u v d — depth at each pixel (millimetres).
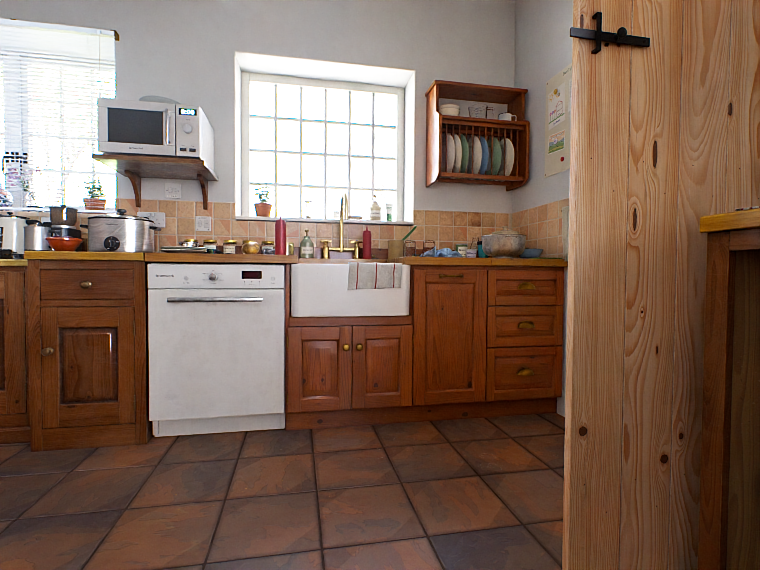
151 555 1105
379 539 1178
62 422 1750
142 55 2293
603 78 904
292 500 1377
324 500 1378
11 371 1821
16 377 1826
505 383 2147
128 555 1105
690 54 946
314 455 1721
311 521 1261
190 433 1918
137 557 1097
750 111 983
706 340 858
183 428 1911
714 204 970
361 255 2542
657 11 925
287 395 1923
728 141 973
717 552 835
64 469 1582
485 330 2114
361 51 2530
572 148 908
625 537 949
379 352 2011
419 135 2617
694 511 984
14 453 1719
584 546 928
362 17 2525
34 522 1247
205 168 2094
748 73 979
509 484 1493
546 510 1329
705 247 969
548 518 1286
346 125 2785
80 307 1751
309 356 1946
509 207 2752
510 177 2507
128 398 1798
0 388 1823
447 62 2639
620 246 924
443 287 2069
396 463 1652
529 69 2554
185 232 2359
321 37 2481
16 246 1977
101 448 1772
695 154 956
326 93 2743
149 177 2302
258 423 1976
